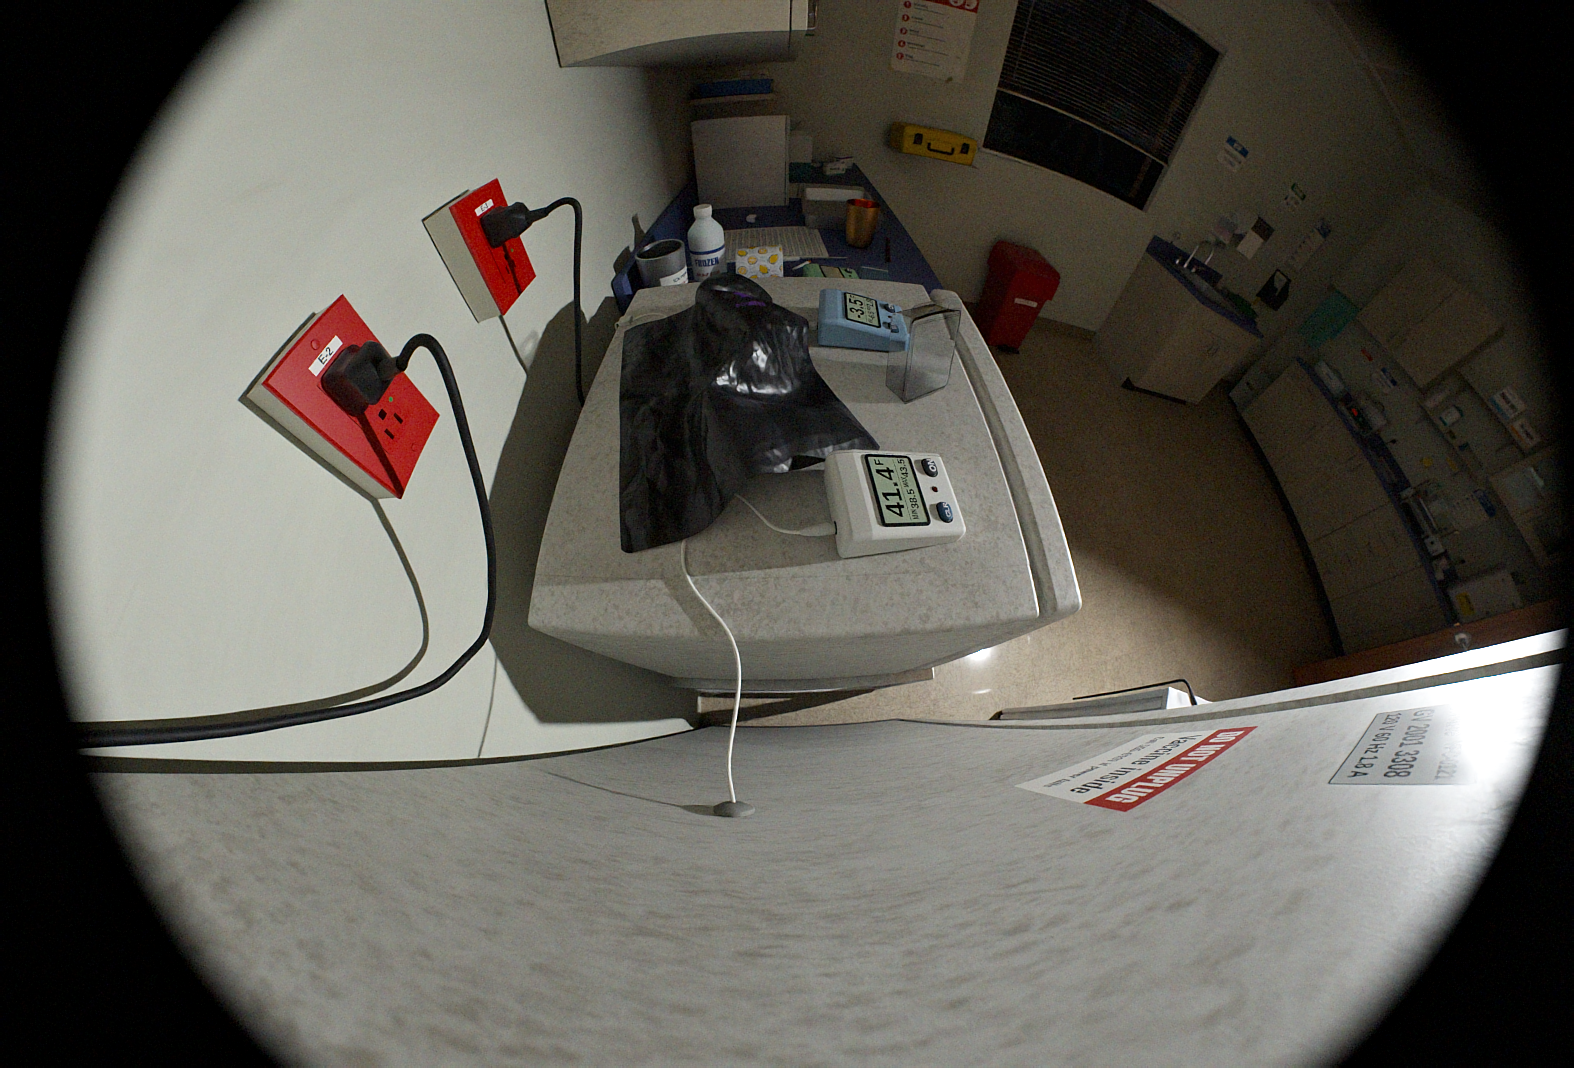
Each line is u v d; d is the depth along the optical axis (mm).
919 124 1104
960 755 324
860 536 270
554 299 364
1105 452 1677
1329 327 1032
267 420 69
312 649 93
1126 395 1939
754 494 328
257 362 57
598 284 470
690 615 279
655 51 248
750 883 97
